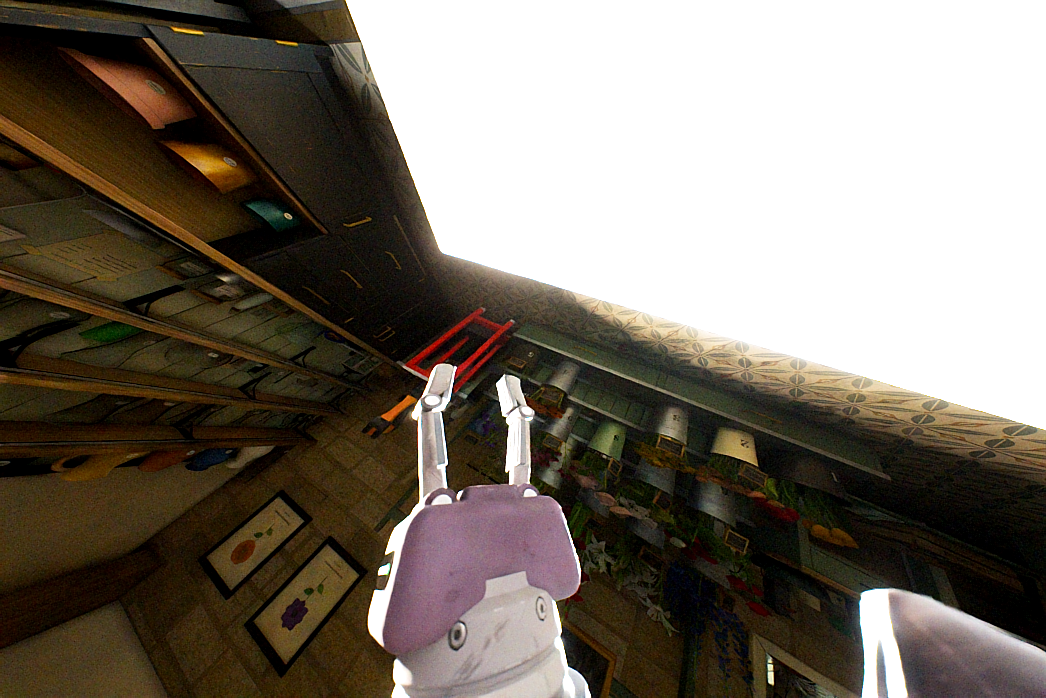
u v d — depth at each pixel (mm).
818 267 96
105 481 988
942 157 63
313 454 1593
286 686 973
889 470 1077
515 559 55
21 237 554
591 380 1402
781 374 880
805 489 982
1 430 660
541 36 77
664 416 1105
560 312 1218
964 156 61
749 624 1106
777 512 893
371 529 1326
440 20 85
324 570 1200
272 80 575
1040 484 769
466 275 1342
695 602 986
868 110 62
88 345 735
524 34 78
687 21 63
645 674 1006
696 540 1039
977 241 72
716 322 143
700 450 1167
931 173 66
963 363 101
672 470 1137
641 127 85
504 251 178
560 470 1138
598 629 1088
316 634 1053
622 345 1172
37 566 971
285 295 854
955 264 78
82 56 439
